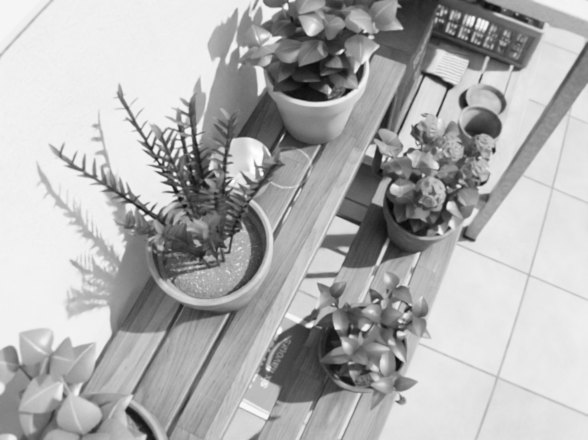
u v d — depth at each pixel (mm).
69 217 503
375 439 863
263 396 1303
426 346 1363
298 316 1411
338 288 681
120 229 611
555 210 1528
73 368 408
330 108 673
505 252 1473
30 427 419
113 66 472
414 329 698
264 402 1296
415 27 1094
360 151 787
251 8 696
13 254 441
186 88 624
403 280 988
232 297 557
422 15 1109
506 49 1513
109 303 656
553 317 1383
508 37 1538
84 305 597
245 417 1297
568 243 1479
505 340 1361
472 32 1460
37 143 416
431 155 813
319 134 757
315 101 697
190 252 512
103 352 692
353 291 982
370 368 679
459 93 1453
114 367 654
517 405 1284
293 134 785
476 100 1434
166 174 441
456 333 1376
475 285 1433
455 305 1410
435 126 794
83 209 521
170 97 597
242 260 600
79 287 571
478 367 1333
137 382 648
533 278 1435
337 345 747
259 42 568
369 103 826
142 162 598
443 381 1321
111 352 663
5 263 434
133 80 512
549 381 1306
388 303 675
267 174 418
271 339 669
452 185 810
